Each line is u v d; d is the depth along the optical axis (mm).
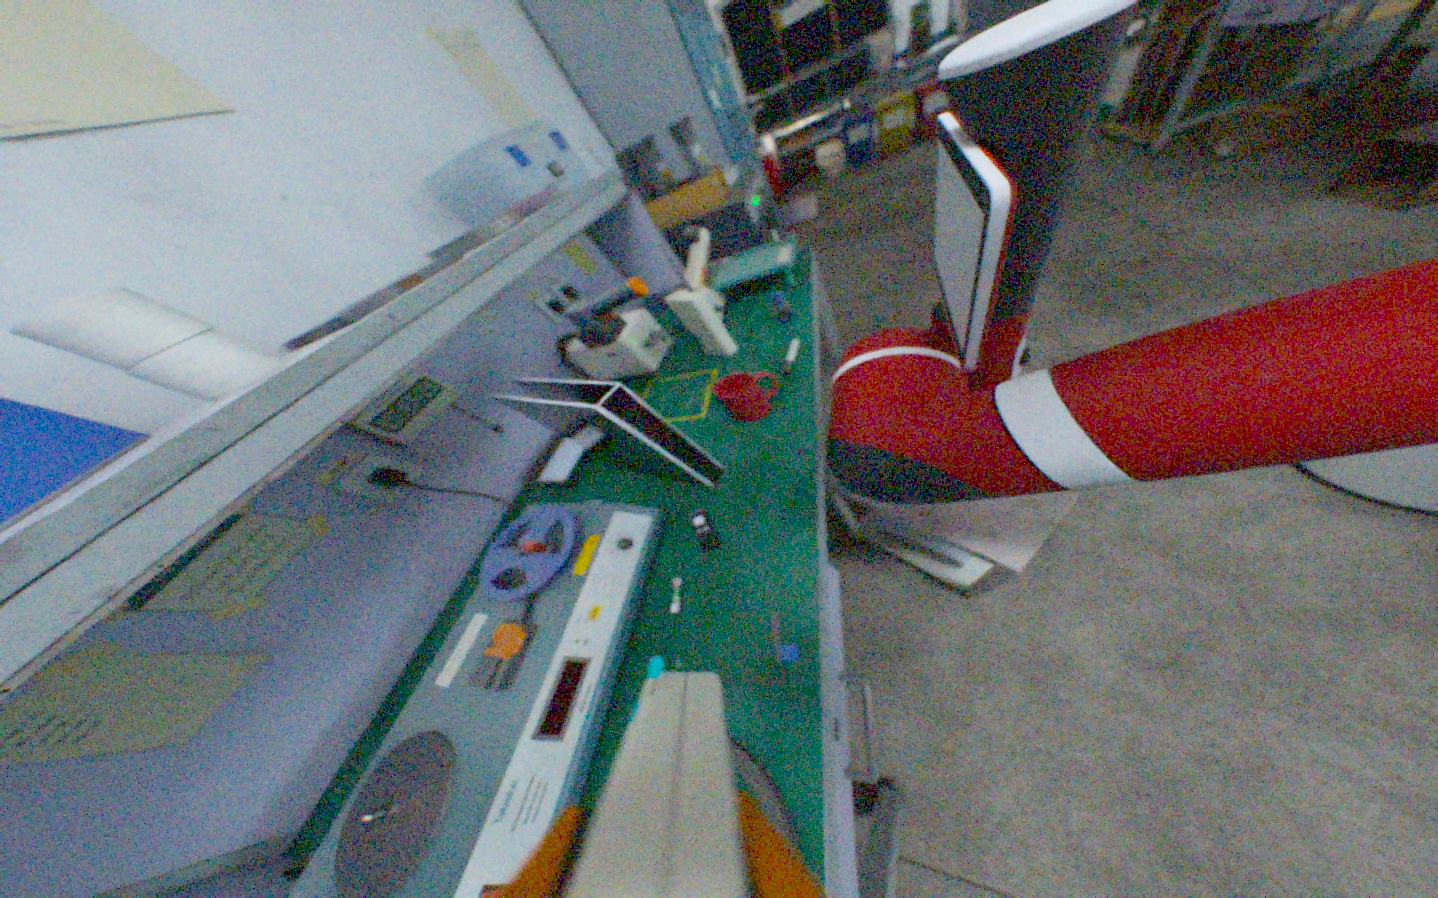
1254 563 801
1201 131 2018
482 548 708
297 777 458
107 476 270
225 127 535
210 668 415
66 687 345
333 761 488
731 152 1478
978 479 237
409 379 621
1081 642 816
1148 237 1628
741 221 1153
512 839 323
